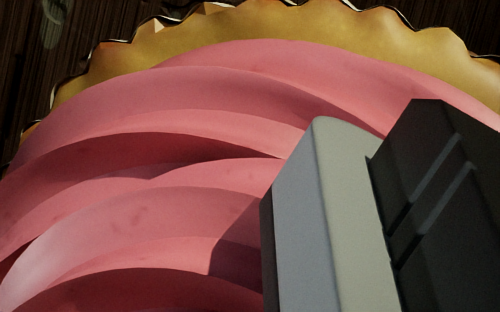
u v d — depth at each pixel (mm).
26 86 150
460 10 138
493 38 138
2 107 151
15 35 149
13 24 149
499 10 137
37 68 149
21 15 148
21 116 151
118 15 146
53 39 148
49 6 147
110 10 146
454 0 138
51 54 149
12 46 149
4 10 149
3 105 151
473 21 138
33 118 151
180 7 144
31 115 151
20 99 151
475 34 138
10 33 149
